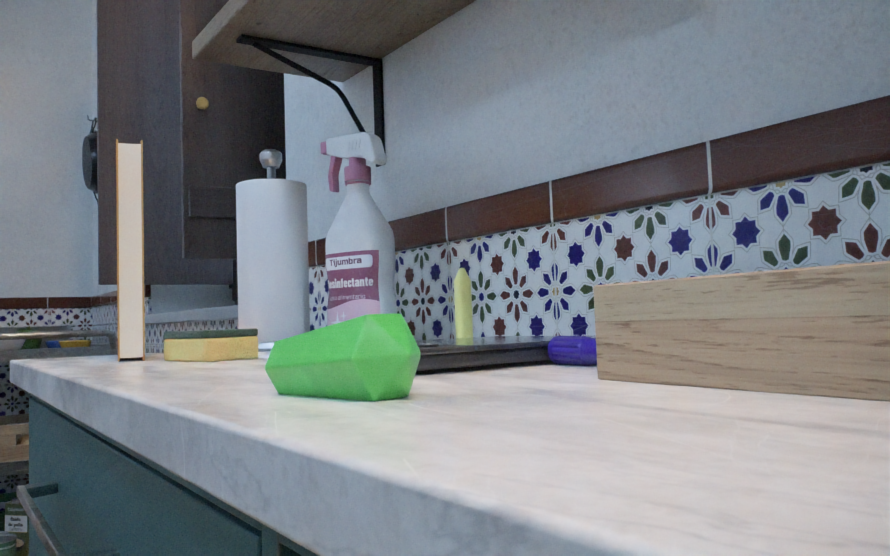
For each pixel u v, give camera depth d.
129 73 2.286
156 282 2.285
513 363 0.570
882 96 0.550
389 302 0.928
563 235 0.817
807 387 0.298
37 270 3.109
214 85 1.515
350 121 1.250
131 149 0.870
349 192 0.956
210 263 2.384
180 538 0.404
